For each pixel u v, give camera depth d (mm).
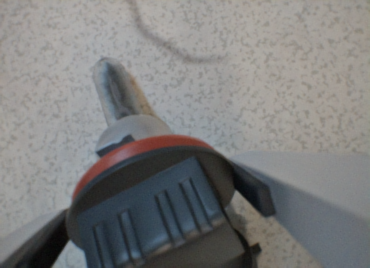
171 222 63
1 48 112
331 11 103
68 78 108
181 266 67
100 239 65
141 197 67
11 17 113
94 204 68
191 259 67
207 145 74
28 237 65
